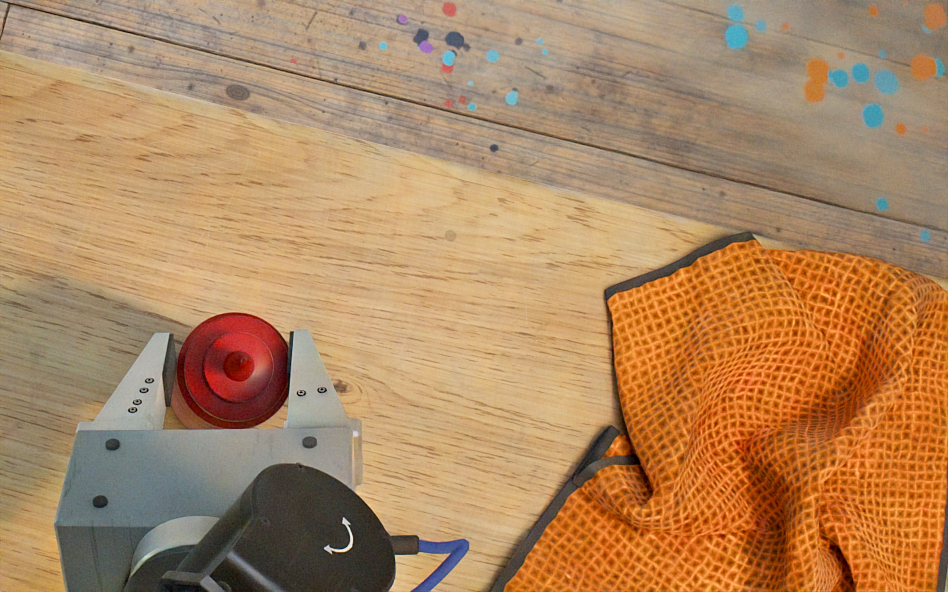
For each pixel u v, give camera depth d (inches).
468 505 34.57
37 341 35.59
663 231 36.35
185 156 36.82
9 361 35.46
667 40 72.87
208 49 72.63
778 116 71.85
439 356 35.53
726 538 34.03
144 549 23.64
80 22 72.97
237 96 72.03
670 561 33.98
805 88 72.19
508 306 35.85
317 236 36.31
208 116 37.09
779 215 70.52
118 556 24.29
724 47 72.79
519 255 36.19
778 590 32.88
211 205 36.50
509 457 34.87
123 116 37.08
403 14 73.16
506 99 72.01
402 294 35.93
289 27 72.95
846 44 72.87
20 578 34.08
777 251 35.86
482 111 71.88
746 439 34.70
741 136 71.57
